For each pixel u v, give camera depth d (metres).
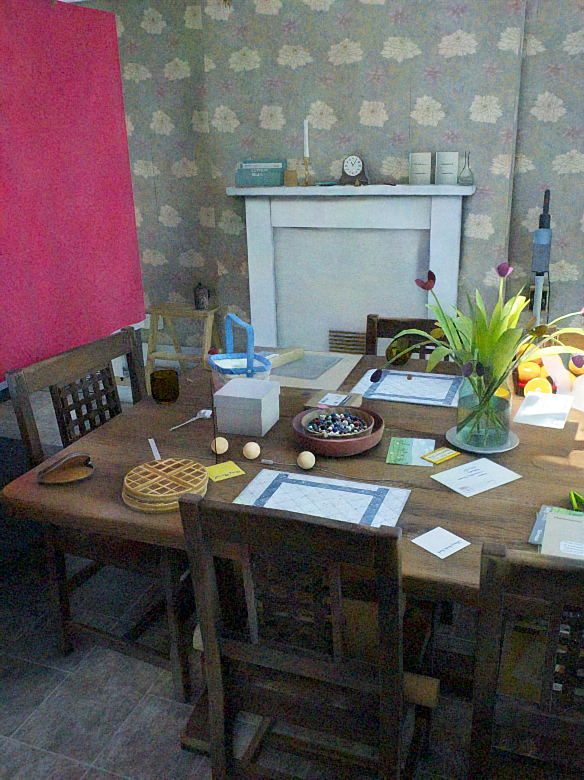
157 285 4.486
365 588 1.418
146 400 2.049
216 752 1.462
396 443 1.712
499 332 1.564
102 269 2.397
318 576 1.205
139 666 2.087
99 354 2.125
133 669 2.076
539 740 1.247
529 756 1.228
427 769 1.721
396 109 3.399
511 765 1.225
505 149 3.286
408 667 1.435
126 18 3.990
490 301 3.535
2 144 1.940
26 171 2.032
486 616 1.106
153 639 2.198
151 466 1.544
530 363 1.986
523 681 1.358
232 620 1.809
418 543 1.295
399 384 2.099
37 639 2.214
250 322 4.054
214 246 4.256
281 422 1.862
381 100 3.410
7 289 2.016
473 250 3.484
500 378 1.649
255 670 1.432
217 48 3.611
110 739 1.836
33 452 1.906
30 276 2.098
